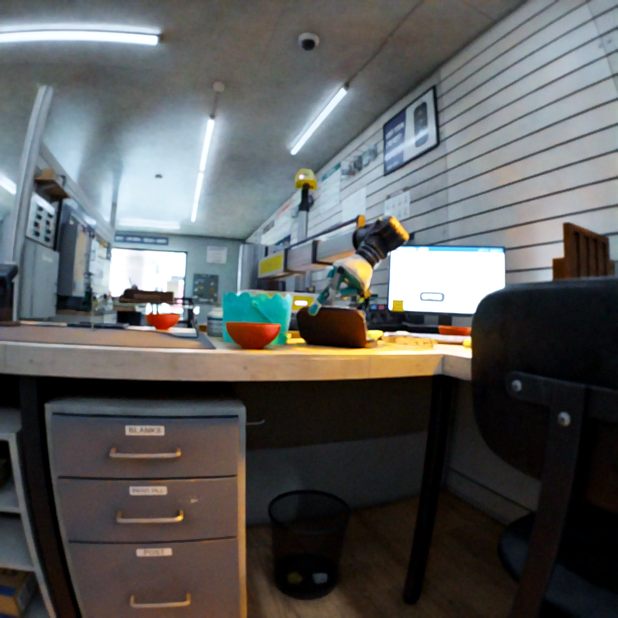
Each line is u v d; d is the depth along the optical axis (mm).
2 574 588
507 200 1425
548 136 1191
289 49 1779
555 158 1172
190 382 920
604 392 278
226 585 681
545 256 1244
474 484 1505
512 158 1382
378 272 2485
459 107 1686
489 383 468
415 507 1510
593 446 294
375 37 1630
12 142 2623
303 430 1408
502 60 1366
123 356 600
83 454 586
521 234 1357
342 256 1016
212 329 1014
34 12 1195
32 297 1971
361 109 2413
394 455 1567
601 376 293
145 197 4675
